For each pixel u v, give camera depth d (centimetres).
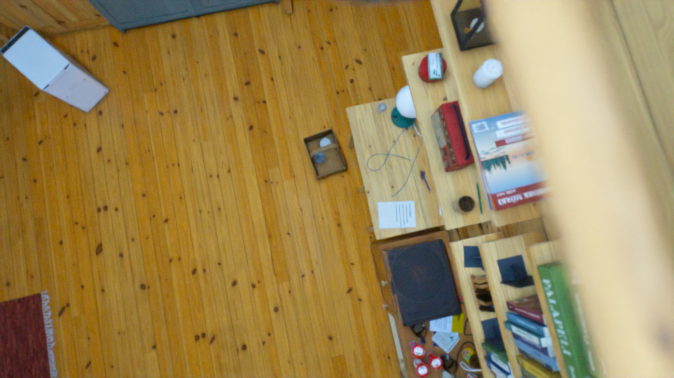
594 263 13.3
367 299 272.1
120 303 268.4
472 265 151.2
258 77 294.1
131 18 279.3
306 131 288.7
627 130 13.6
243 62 295.6
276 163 284.8
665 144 75.6
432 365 197.1
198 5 280.4
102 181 280.5
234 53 296.5
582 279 13.9
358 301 271.8
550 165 14.3
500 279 121.3
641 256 12.6
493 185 108.5
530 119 14.8
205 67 294.5
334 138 280.5
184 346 265.2
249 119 289.2
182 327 267.0
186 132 286.9
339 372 264.7
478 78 111.4
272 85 293.4
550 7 13.9
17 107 287.1
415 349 198.1
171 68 293.8
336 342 267.5
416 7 305.0
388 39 300.6
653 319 12.3
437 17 117.9
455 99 161.1
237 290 271.2
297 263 274.7
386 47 299.6
